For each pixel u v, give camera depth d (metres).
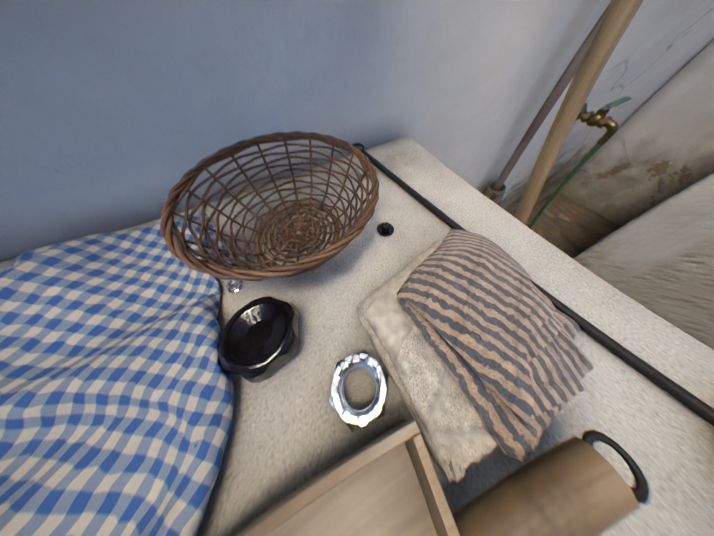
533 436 0.173
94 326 0.235
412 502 0.172
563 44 0.577
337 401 0.189
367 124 0.440
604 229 1.314
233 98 0.312
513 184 1.043
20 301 0.240
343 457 0.181
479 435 0.180
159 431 0.190
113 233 0.293
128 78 0.263
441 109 0.511
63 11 0.228
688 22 0.802
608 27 0.387
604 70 0.753
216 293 0.261
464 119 0.573
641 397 0.214
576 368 0.208
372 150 0.446
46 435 0.199
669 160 1.126
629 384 0.219
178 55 0.267
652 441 0.200
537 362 0.192
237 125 0.334
